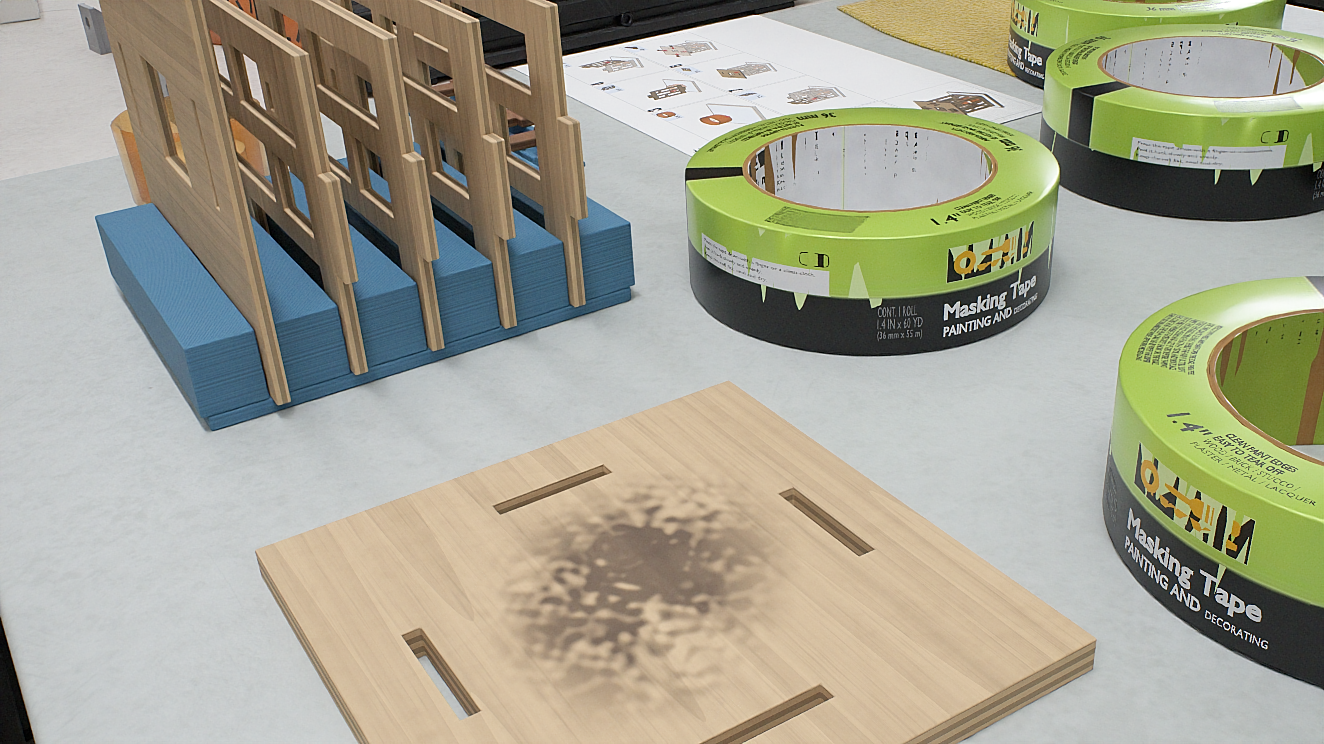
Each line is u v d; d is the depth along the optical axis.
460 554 0.303
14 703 1.233
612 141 0.569
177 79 0.356
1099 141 0.472
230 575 0.314
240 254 0.354
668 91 0.625
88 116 0.710
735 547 0.300
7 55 0.831
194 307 0.382
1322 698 0.260
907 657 0.265
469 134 0.385
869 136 0.457
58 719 0.275
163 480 0.352
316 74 0.418
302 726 0.269
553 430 0.364
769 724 0.256
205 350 0.362
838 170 0.463
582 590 0.288
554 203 0.408
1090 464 0.335
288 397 0.374
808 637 0.272
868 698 0.255
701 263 0.416
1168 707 0.260
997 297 0.391
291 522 0.332
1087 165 0.480
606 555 0.299
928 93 0.601
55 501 0.346
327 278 0.381
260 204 0.427
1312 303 0.323
